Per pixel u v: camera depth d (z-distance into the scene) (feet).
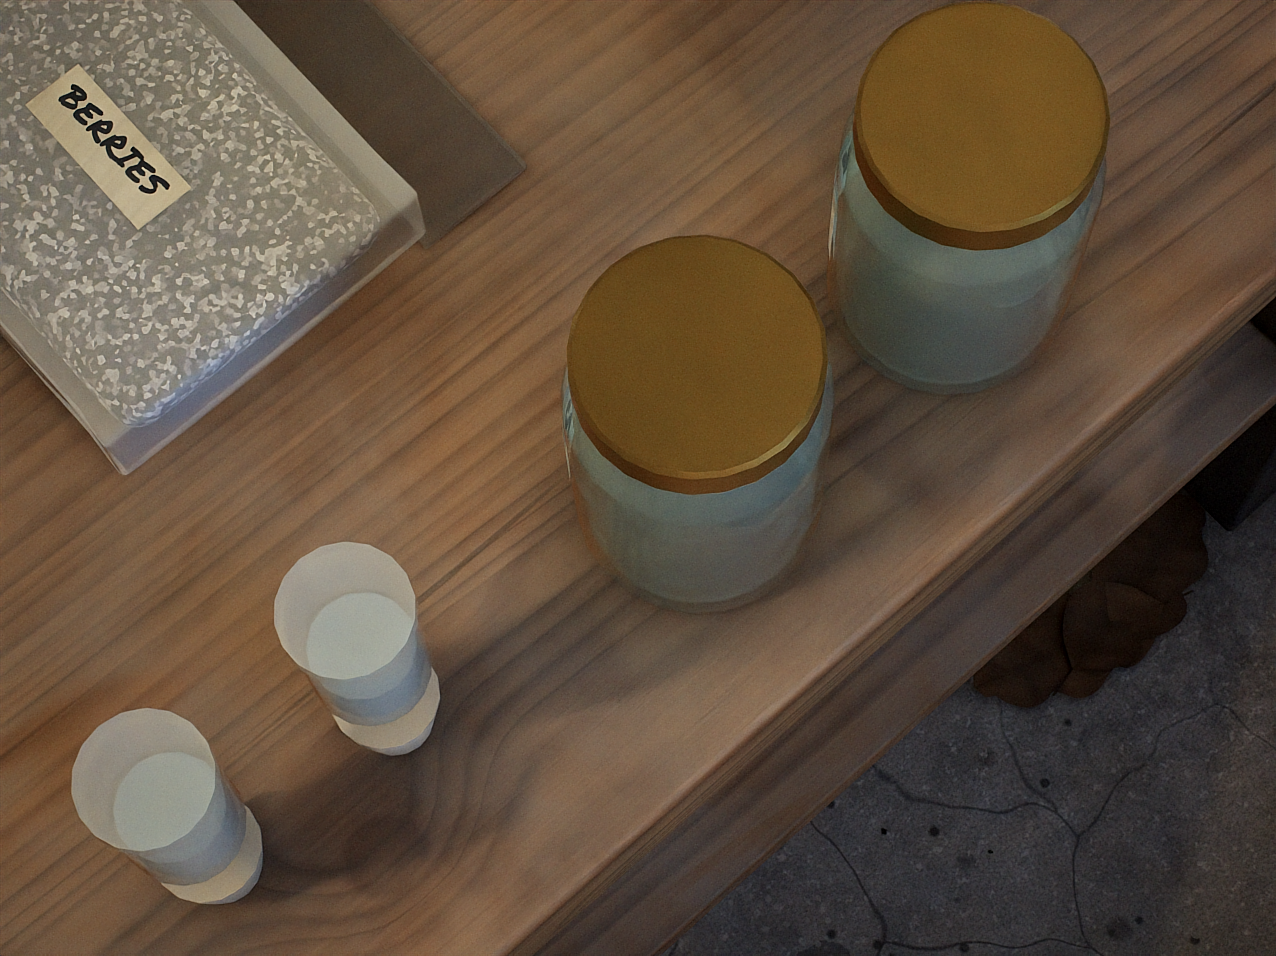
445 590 2.916
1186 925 5.530
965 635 4.782
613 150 3.073
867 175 2.619
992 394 2.972
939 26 2.638
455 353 3.001
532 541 2.931
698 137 3.076
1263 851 5.574
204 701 2.883
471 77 3.106
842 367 2.986
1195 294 3.004
